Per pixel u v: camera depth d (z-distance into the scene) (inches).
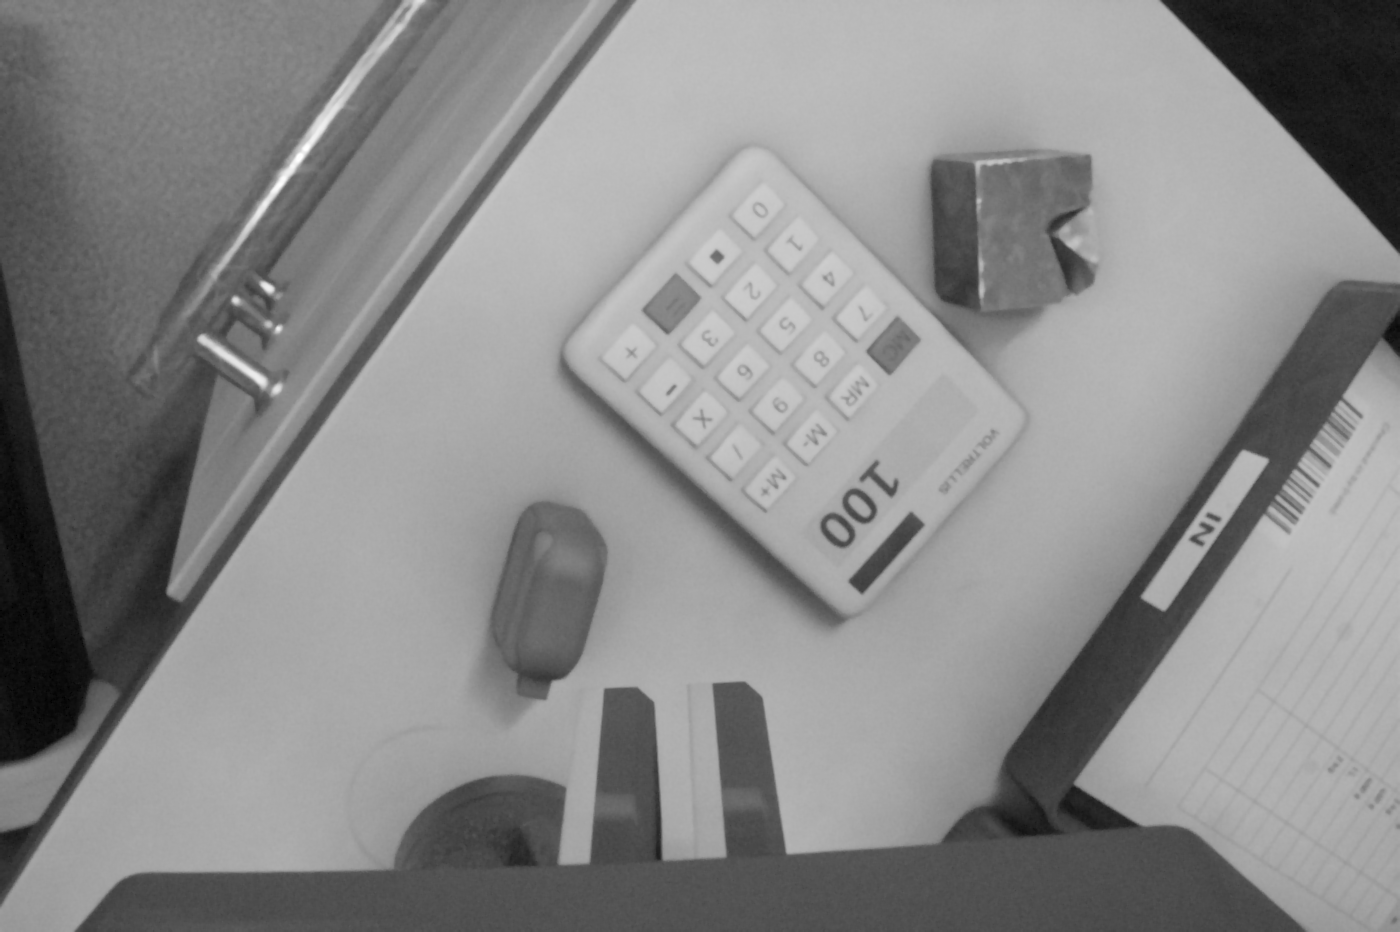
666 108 21.07
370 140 43.62
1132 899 4.73
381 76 23.92
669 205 21.38
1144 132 22.87
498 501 21.73
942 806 24.61
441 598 21.84
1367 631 25.52
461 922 4.80
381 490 21.29
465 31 38.77
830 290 21.49
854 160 21.87
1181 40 22.69
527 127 21.02
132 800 21.37
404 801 22.38
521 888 4.95
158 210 47.39
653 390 21.25
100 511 49.00
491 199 20.78
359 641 21.68
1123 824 25.41
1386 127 31.90
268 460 21.96
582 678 22.62
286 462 21.12
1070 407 23.57
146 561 49.74
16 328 47.05
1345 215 24.07
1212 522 23.36
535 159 20.79
